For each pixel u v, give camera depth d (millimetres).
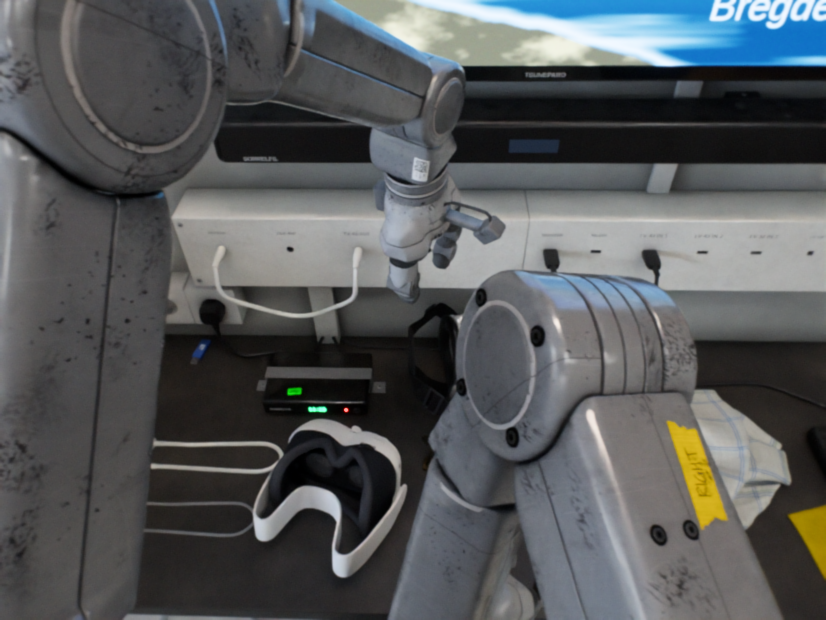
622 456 266
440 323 1061
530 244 893
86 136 206
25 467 216
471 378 331
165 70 226
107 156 215
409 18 652
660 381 298
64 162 206
